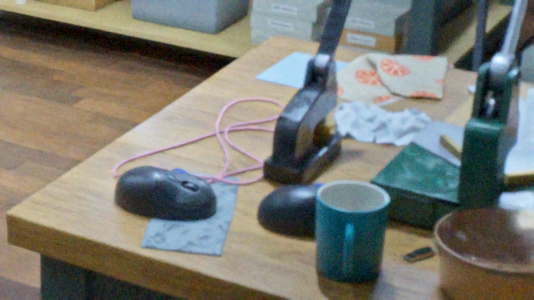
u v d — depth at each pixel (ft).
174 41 14.738
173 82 14.954
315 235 5.197
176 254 5.329
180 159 6.162
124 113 14.152
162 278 5.316
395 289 5.053
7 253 11.347
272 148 5.890
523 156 5.750
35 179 12.683
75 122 13.942
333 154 6.108
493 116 5.323
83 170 6.067
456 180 5.544
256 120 6.575
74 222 5.596
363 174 5.989
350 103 6.580
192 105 6.764
